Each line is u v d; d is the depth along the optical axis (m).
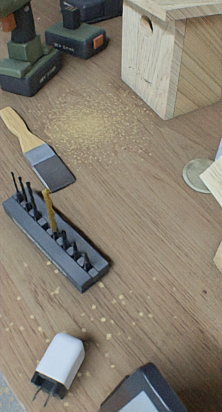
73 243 0.409
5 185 0.529
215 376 0.372
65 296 0.430
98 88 0.666
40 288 0.436
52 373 0.327
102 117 0.616
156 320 0.413
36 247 0.469
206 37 0.512
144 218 0.496
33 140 0.568
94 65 0.713
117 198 0.516
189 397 0.358
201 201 0.513
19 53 0.605
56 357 0.337
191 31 0.490
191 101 0.610
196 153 0.568
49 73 0.666
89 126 0.603
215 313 0.417
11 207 0.477
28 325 0.408
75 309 0.421
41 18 0.857
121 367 0.381
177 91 0.574
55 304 0.424
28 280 0.442
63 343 0.347
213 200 0.515
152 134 0.592
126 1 0.543
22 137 0.572
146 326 0.409
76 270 0.424
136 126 0.603
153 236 0.480
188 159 0.560
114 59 0.727
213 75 0.586
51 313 0.417
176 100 0.589
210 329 0.405
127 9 0.552
